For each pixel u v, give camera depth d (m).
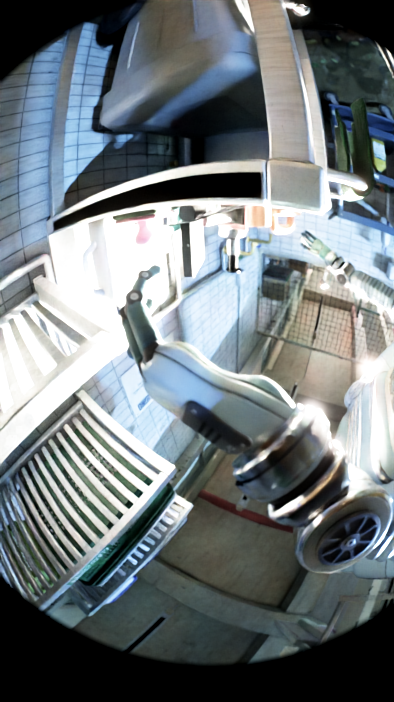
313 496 0.078
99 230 0.416
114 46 0.185
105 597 0.222
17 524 0.206
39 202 0.351
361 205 1.141
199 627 0.519
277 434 0.097
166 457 1.247
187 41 0.121
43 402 0.163
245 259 1.626
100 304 0.656
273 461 0.091
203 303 1.240
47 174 0.333
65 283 0.499
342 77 0.354
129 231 0.479
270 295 2.092
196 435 1.513
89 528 0.287
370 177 0.158
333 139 0.946
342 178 0.158
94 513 0.335
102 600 0.204
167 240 0.834
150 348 0.118
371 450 0.233
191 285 1.098
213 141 0.685
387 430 0.232
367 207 1.117
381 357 0.466
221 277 1.355
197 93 0.225
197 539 1.541
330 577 0.656
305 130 0.112
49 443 0.467
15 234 0.319
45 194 0.357
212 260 1.216
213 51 0.124
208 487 2.116
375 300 0.548
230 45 0.109
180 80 0.183
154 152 0.633
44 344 0.253
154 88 0.201
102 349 0.232
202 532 1.619
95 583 0.208
